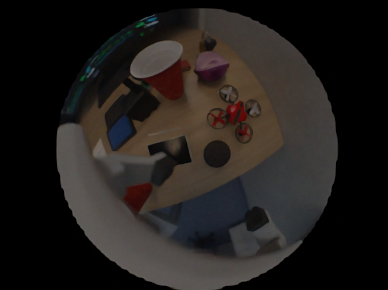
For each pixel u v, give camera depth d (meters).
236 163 0.191
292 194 0.175
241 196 1.027
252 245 0.544
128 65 0.090
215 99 0.172
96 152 0.189
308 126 0.084
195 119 0.178
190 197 0.203
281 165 0.224
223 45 0.143
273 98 0.154
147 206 0.212
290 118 0.131
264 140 0.183
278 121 0.177
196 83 0.167
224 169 0.193
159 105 0.174
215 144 0.163
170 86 0.111
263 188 0.419
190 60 0.156
